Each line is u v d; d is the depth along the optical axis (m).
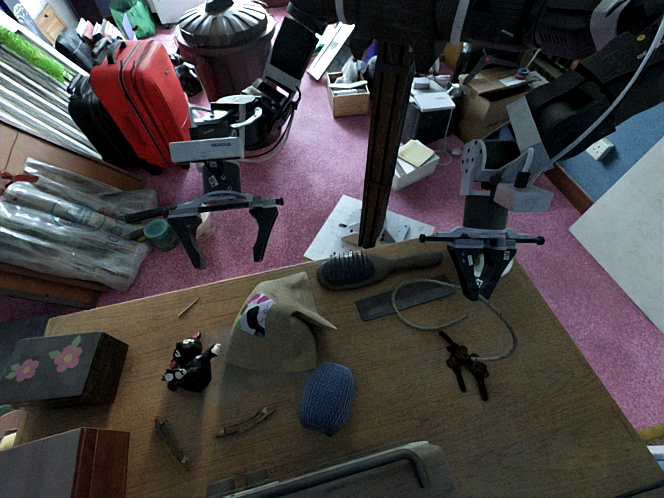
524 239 0.439
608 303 1.421
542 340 0.487
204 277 1.551
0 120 1.514
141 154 1.793
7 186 1.415
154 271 1.577
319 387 0.402
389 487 0.268
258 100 0.539
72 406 0.437
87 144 1.951
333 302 0.532
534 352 0.478
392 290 0.539
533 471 0.395
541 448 0.409
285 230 1.705
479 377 0.454
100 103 1.606
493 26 0.422
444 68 2.636
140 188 1.874
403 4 0.452
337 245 1.055
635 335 1.337
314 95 2.455
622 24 0.343
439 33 0.473
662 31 0.286
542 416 0.429
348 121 2.250
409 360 0.475
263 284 0.533
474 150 0.402
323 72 2.501
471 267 0.434
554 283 1.485
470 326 0.503
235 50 1.529
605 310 1.405
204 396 0.454
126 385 0.465
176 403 0.450
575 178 1.719
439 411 0.436
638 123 1.373
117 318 0.526
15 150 1.506
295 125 2.239
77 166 1.680
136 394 0.458
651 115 1.321
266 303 0.462
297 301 0.526
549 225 1.680
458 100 1.895
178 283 1.537
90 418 0.442
